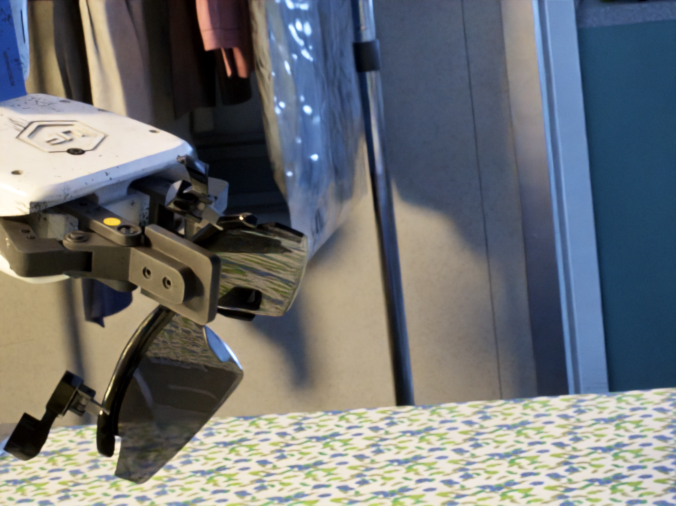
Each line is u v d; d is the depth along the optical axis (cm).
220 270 75.6
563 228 281.3
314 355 275.0
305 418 161.1
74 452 157.7
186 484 144.9
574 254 376.0
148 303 277.7
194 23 241.8
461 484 137.4
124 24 224.0
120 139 82.3
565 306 280.2
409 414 158.7
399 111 267.1
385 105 267.3
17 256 75.8
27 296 280.6
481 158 266.4
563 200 280.6
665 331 403.3
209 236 75.2
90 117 84.5
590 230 374.7
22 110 84.3
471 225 268.2
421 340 272.1
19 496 146.1
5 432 163.0
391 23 265.2
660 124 396.2
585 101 397.9
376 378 274.1
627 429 146.9
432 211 268.7
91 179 78.3
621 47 394.9
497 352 270.7
